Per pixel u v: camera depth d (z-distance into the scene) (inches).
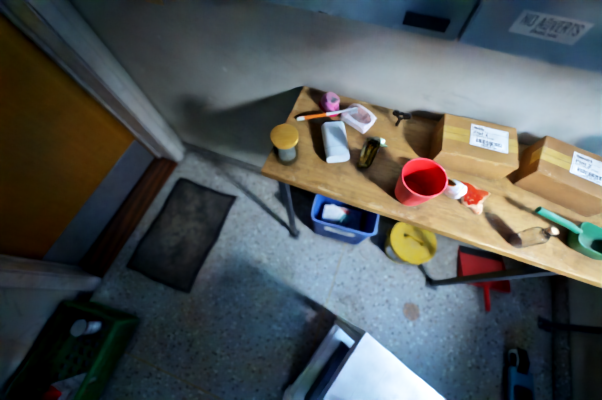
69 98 42.06
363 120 27.82
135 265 53.41
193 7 27.32
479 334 47.88
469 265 52.84
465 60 22.25
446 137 24.56
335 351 41.29
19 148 37.97
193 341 47.98
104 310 47.95
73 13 34.04
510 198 25.09
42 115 39.34
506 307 49.70
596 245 22.98
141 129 52.30
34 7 30.03
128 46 37.17
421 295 50.77
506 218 24.26
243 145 52.68
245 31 27.68
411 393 22.50
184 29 30.50
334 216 52.92
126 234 56.28
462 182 25.32
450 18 11.95
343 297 50.79
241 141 51.39
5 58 33.58
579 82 20.64
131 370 46.22
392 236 47.60
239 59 31.66
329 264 53.44
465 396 44.09
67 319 46.03
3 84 34.18
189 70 37.09
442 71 23.85
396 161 26.96
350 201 25.32
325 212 53.31
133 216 57.92
